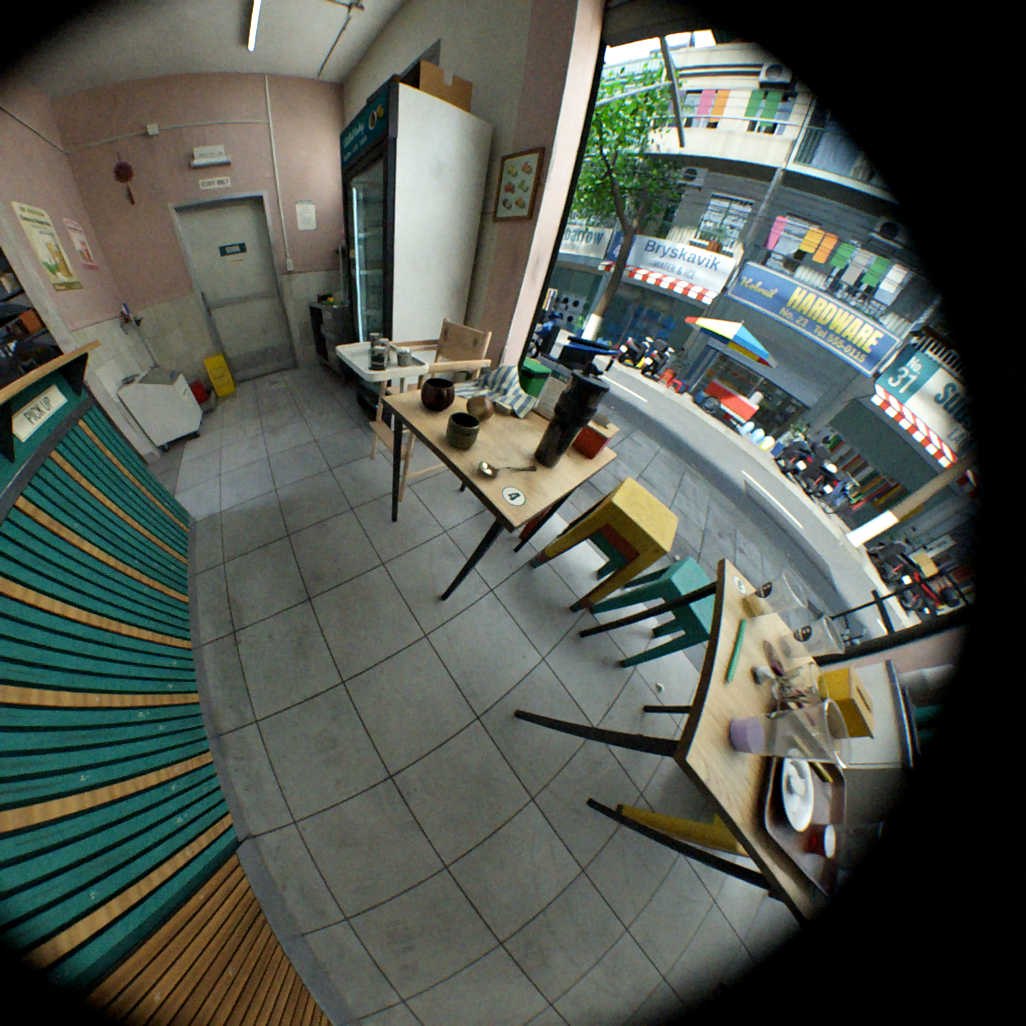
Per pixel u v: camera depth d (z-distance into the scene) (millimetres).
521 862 351
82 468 487
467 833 442
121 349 1260
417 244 857
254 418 2014
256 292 2019
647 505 667
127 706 360
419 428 620
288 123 828
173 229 1115
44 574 291
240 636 868
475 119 420
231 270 1723
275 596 998
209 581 1015
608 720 632
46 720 163
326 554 1151
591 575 1074
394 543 1203
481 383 814
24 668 171
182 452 1701
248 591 1002
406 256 888
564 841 372
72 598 346
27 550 265
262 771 553
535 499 466
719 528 1274
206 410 2115
